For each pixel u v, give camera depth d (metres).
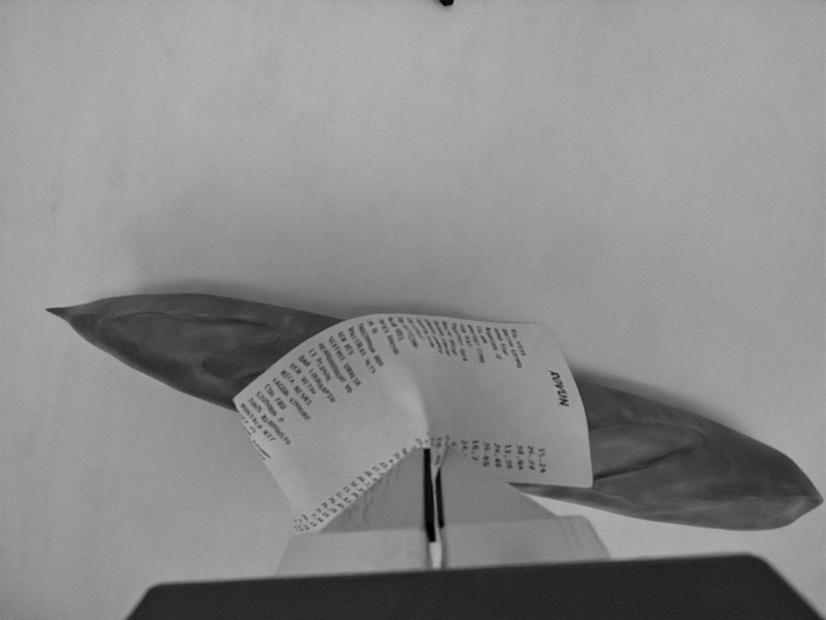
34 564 0.167
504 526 0.065
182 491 0.160
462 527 0.066
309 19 0.144
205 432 0.158
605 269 0.143
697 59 0.136
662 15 0.136
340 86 0.145
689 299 0.142
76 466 0.163
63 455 0.163
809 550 0.145
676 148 0.139
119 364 0.158
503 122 0.142
